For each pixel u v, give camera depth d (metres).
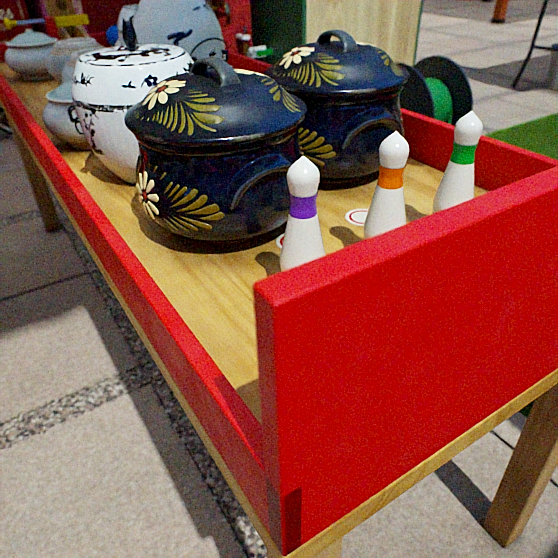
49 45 1.284
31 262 1.632
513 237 0.261
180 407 1.122
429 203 0.680
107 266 0.533
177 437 1.054
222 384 0.321
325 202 0.688
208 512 0.916
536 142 2.458
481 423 0.380
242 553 0.854
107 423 1.087
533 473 0.733
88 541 0.876
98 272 1.579
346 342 0.221
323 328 0.206
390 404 0.276
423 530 0.882
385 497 0.341
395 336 0.242
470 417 0.358
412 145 0.802
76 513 0.918
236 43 1.960
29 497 0.946
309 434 0.242
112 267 0.503
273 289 0.190
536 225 0.269
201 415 0.365
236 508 0.922
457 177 0.548
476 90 3.282
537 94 3.177
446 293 0.250
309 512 0.285
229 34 1.927
